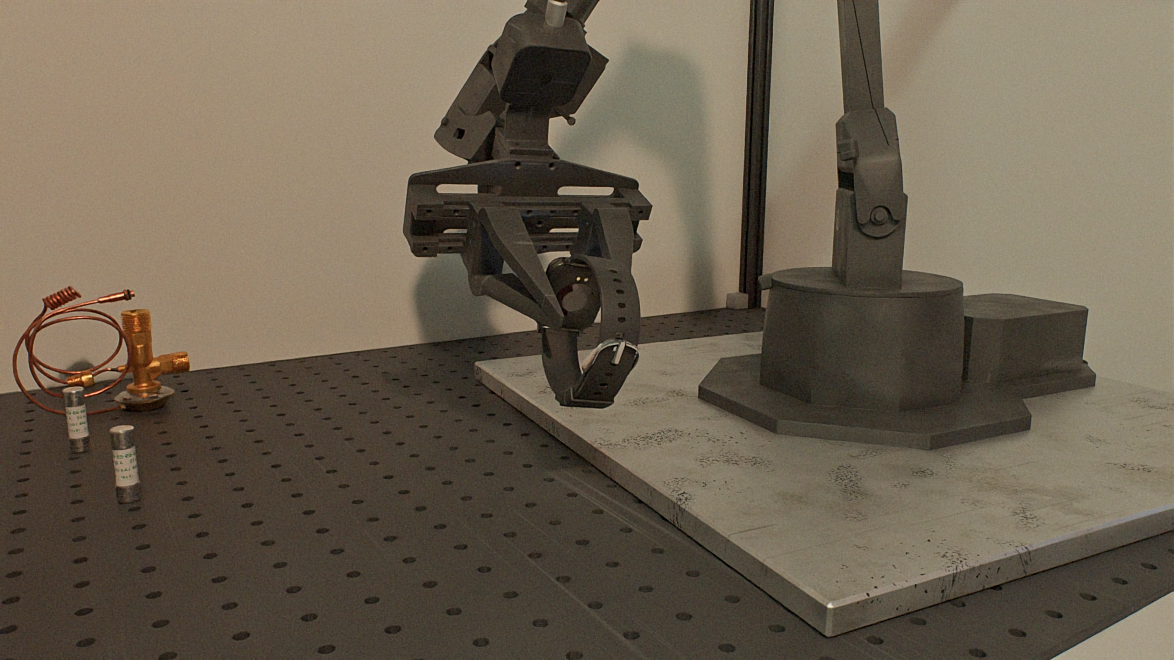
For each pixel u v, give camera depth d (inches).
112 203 25.57
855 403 20.37
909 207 32.12
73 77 24.49
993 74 28.71
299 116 28.00
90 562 14.55
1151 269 25.12
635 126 35.09
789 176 37.24
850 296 20.01
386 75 29.29
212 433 21.39
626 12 33.93
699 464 17.66
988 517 15.05
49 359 25.39
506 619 12.80
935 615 12.91
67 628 12.50
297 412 23.18
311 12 27.64
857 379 20.25
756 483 16.63
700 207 37.65
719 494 16.08
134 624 12.62
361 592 13.58
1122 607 13.13
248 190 27.56
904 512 15.26
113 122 25.22
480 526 16.03
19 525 16.00
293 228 28.52
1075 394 22.91
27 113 24.05
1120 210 25.69
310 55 27.85
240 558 14.72
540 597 13.44
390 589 13.68
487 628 12.55
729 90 37.39
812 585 12.65
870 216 19.97
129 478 16.98
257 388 25.57
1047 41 27.04
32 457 19.64
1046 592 13.59
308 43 27.76
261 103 27.31
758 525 14.72
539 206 19.59
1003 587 13.75
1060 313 23.36
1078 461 17.83
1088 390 23.31
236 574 14.15
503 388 24.21
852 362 20.22
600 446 18.77
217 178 27.00
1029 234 28.22
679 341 29.49
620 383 16.31
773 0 36.83
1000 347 22.54
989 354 22.66
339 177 29.04
